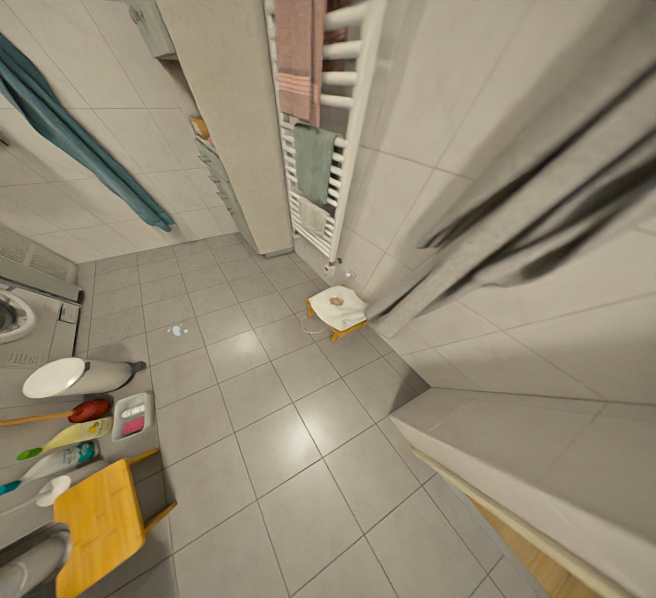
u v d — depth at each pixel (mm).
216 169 998
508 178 240
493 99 305
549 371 455
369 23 329
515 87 282
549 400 476
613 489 255
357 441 812
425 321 733
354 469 753
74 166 1043
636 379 340
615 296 309
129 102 936
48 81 803
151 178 1229
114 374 862
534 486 305
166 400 891
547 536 345
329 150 553
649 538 203
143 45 823
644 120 165
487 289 473
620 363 346
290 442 802
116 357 1017
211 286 1381
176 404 882
